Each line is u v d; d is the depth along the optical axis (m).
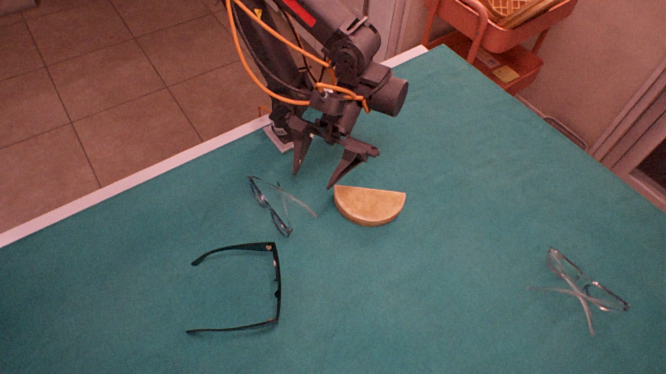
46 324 0.685
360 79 0.689
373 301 0.729
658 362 0.690
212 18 2.478
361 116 0.978
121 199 0.825
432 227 0.817
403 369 0.668
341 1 1.786
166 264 0.752
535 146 0.947
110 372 0.648
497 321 0.718
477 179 0.888
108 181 1.797
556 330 0.713
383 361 0.673
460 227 0.820
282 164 0.890
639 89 1.576
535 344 0.698
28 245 0.762
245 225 0.803
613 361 0.688
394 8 1.445
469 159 0.918
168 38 2.357
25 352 0.660
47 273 0.734
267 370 0.659
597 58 1.670
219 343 0.679
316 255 0.774
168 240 0.779
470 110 1.004
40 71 2.164
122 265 0.748
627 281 0.769
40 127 1.952
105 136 1.937
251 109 2.072
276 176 0.871
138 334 0.682
